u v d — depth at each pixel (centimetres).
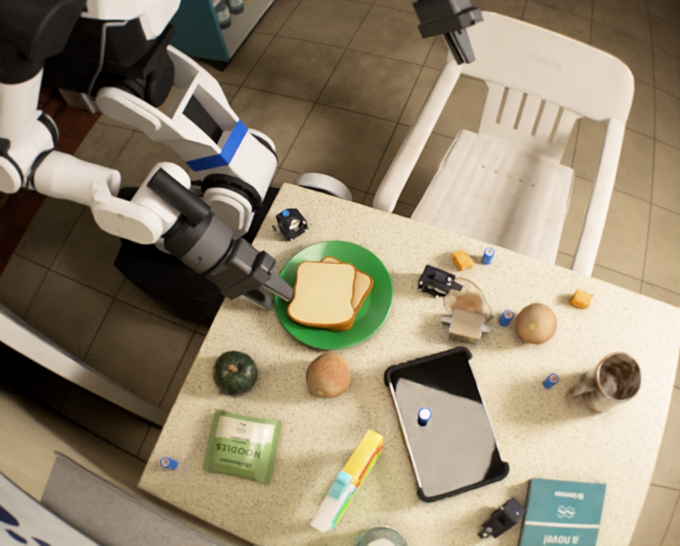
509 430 83.8
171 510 84.3
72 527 37.8
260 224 169.3
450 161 144.1
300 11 235.6
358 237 100.1
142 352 172.6
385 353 90.8
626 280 170.3
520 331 86.0
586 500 75.5
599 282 93.0
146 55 90.5
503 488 80.0
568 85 124.3
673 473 141.7
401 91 209.8
